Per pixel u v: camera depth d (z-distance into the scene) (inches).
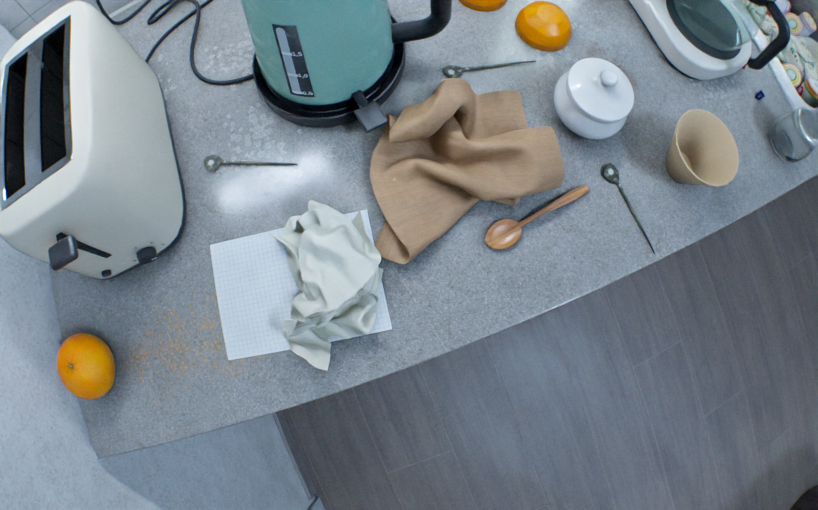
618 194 20.32
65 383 14.99
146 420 17.43
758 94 21.99
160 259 18.91
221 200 19.55
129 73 16.07
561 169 18.46
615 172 20.50
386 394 52.06
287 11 13.69
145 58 20.94
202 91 20.59
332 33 15.22
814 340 54.99
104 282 18.55
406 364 18.54
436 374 52.74
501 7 22.11
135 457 20.80
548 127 18.65
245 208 19.52
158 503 20.65
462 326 18.92
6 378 13.09
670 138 21.06
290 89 18.16
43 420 14.56
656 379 53.36
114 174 13.34
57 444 14.81
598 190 20.31
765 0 15.69
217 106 20.44
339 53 16.36
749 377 53.65
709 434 51.96
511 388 52.71
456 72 21.13
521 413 52.15
